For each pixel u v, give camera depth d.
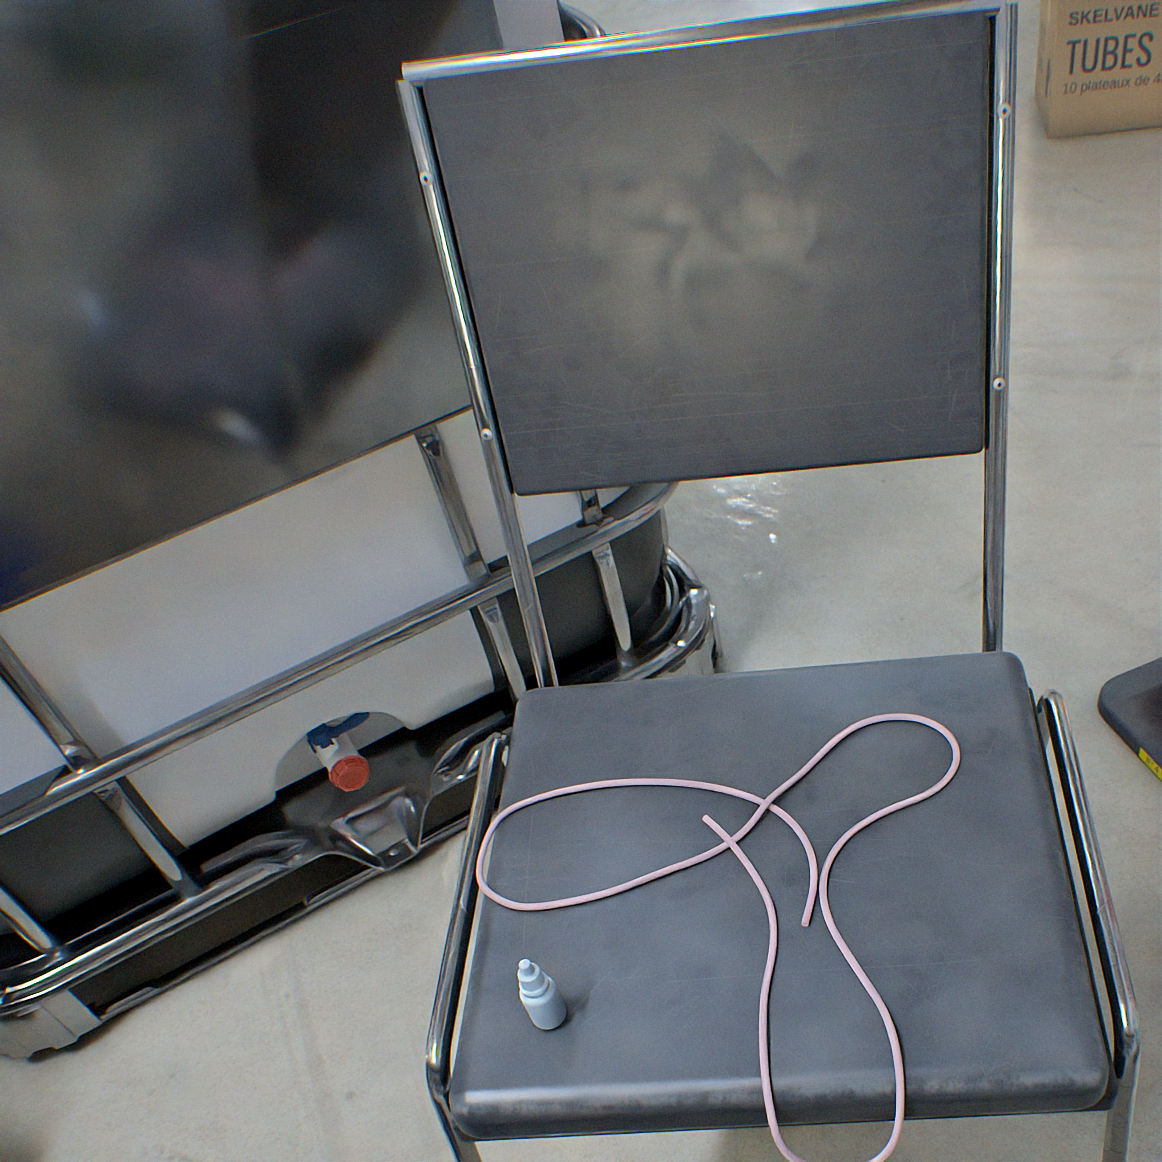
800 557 1.749
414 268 1.004
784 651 1.625
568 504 1.283
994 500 0.882
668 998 0.755
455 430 1.156
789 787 0.852
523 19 0.976
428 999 1.328
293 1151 1.228
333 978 1.360
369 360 1.031
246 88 0.859
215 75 0.844
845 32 0.712
